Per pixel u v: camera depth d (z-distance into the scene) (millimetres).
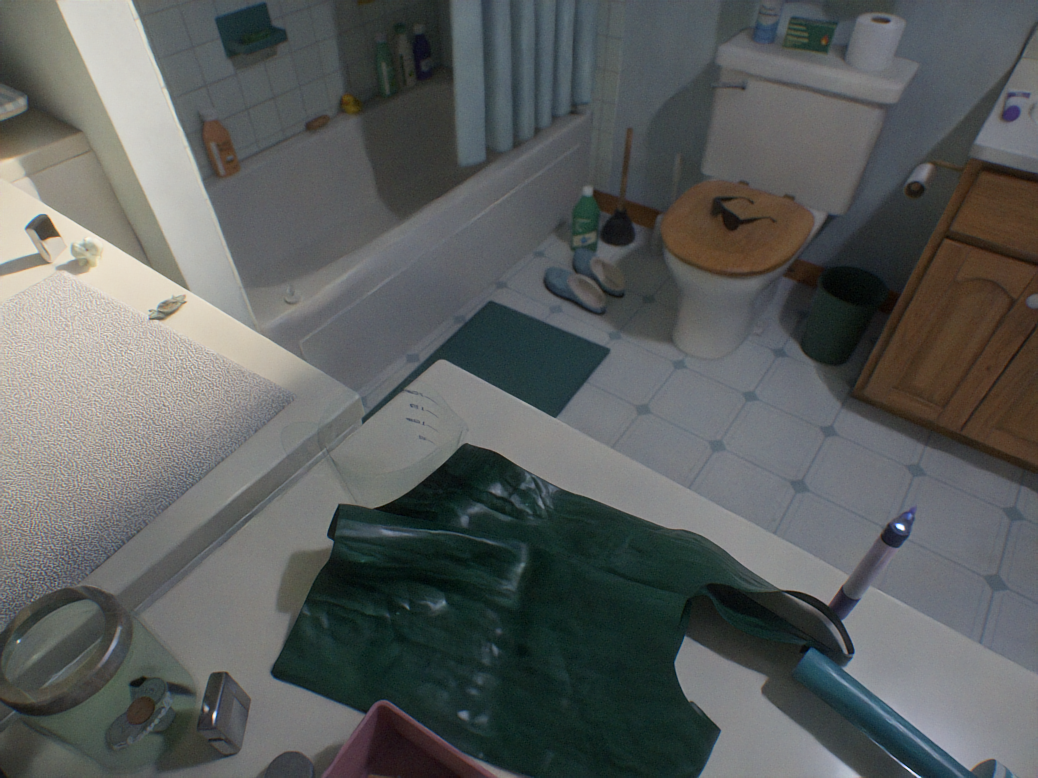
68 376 746
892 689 489
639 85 2253
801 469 1755
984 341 1531
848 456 1783
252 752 465
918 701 483
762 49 1781
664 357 2061
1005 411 1590
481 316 2185
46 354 772
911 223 1990
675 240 1751
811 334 2001
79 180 1218
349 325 1809
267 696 491
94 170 1231
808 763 455
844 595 505
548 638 496
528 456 644
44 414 706
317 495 616
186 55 1880
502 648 510
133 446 674
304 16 2125
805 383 1975
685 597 488
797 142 1838
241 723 468
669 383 1982
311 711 483
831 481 1727
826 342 1969
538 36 1973
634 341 2115
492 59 1857
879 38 1617
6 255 921
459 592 535
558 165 2354
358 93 2431
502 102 1939
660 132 2309
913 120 1829
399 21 2444
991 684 490
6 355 772
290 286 1683
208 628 528
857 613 529
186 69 1896
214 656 512
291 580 556
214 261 1371
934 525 1631
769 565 560
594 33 2227
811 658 466
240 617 534
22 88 1250
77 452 670
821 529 1628
